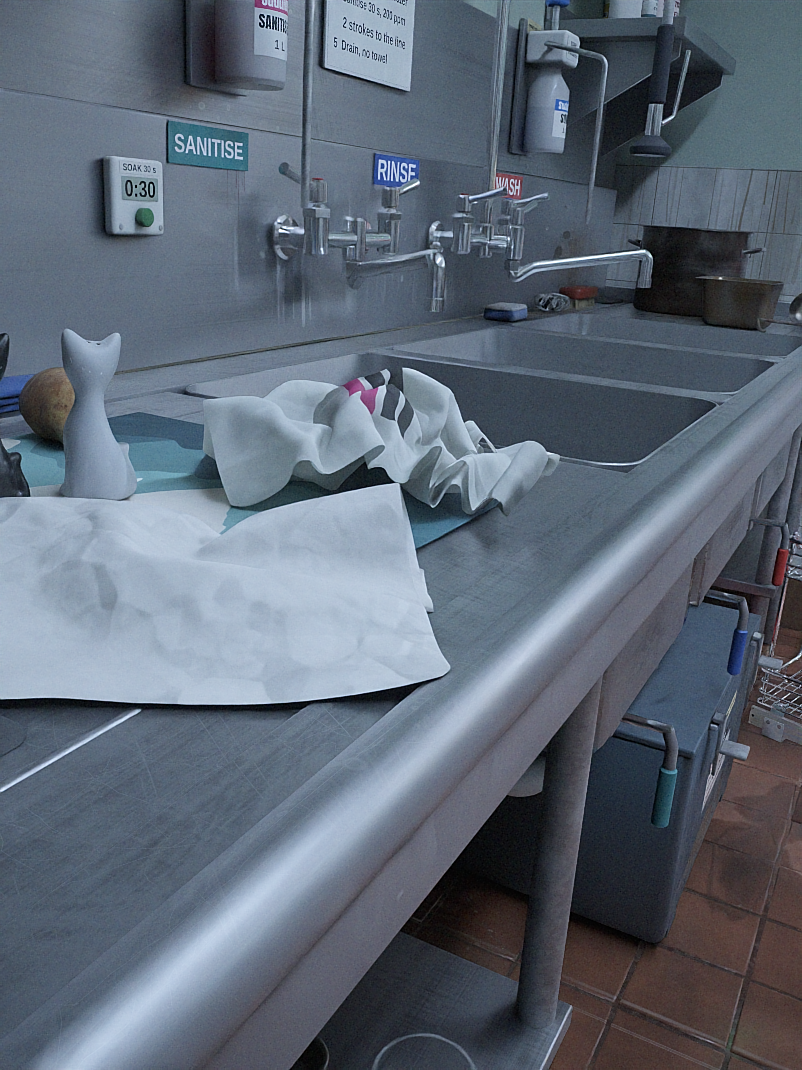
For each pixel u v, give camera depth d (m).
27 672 0.410
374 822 0.321
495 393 1.310
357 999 0.964
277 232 1.294
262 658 0.428
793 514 2.517
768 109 2.438
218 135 1.167
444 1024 0.941
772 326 2.187
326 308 1.456
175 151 1.109
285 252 1.317
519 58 1.940
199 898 0.269
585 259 1.772
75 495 0.633
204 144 1.148
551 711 0.496
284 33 1.139
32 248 0.963
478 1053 0.910
